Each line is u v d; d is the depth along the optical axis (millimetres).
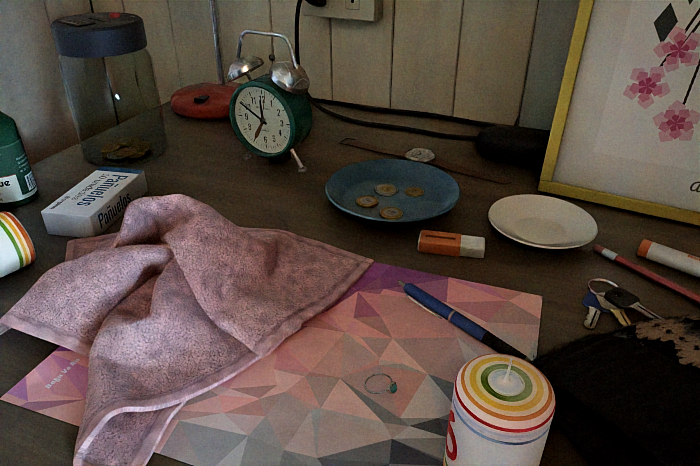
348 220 577
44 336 398
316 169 681
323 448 340
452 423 297
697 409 307
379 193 614
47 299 413
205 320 420
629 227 569
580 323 442
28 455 336
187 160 700
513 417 268
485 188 641
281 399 373
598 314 449
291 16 917
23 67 954
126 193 586
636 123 571
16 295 467
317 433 350
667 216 578
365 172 643
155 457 335
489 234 556
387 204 596
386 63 896
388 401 372
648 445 295
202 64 1028
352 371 395
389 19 860
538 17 779
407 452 338
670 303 465
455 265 509
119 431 345
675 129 557
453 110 892
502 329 434
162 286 415
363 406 368
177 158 705
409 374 393
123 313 410
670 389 324
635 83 561
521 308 456
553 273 500
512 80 835
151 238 504
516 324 439
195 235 438
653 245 511
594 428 344
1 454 336
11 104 947
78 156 708
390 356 408
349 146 743
